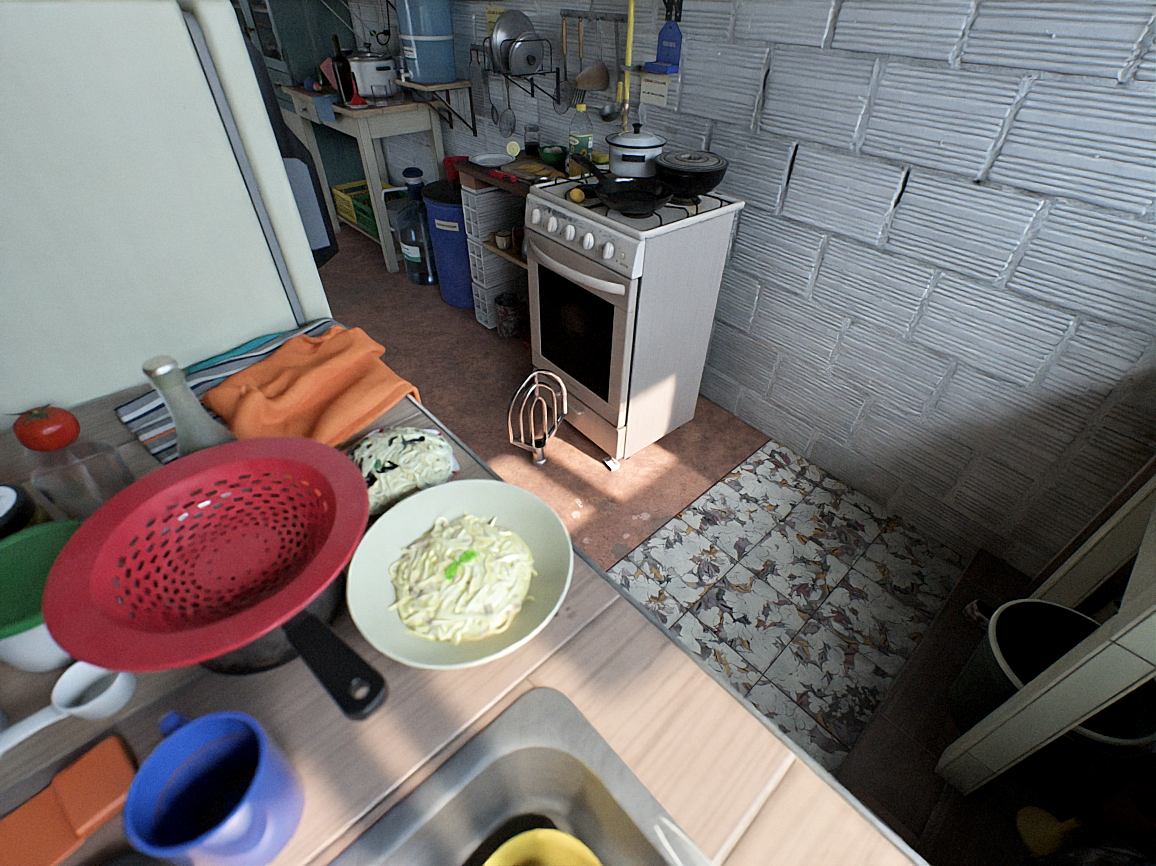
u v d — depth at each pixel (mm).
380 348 919
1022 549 1551
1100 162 1114
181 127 739
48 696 475
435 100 2875
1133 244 1127
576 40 2060
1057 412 1352
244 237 855
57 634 380
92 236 732
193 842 322
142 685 484
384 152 3653
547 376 2072
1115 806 1081
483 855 508
